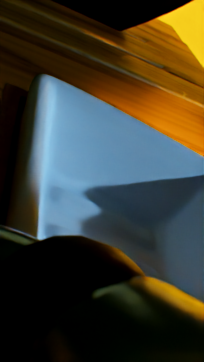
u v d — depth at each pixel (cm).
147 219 26.3
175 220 26.4
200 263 23.5
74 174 25.6
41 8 30.1
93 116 25.5
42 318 6.3
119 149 25.9
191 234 25.1
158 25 38.8
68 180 25.4
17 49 27.8
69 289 6.4
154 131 26.3
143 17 33.8
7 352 6.4
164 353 5.3
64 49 28.3
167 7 33.7
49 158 25.2
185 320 5.7
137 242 24.6
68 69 29.0
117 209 25.8
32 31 27.5
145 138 26.1
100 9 32.9
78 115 25.3
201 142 33.3
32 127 21.0
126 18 33.6
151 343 5.4
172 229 26.0
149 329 5.6
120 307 5.9
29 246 7.0
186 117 32.1
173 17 44.3
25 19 28.0
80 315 5.9
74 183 25.5
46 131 24.2
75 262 6.6
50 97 24.7
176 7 33.8
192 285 22.9
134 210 26.2
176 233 25.7
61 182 25.1
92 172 25.7
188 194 26.7
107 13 33.2
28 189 18.0
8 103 24.5
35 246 6.9
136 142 26.0
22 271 6.7
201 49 46.4
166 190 26.5
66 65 28.8
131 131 25.9
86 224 23.9
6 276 6.7
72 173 25.5
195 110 32.0
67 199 23.9
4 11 27.4
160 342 5.4
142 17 33.7
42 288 6.5
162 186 26.5
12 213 17.2
